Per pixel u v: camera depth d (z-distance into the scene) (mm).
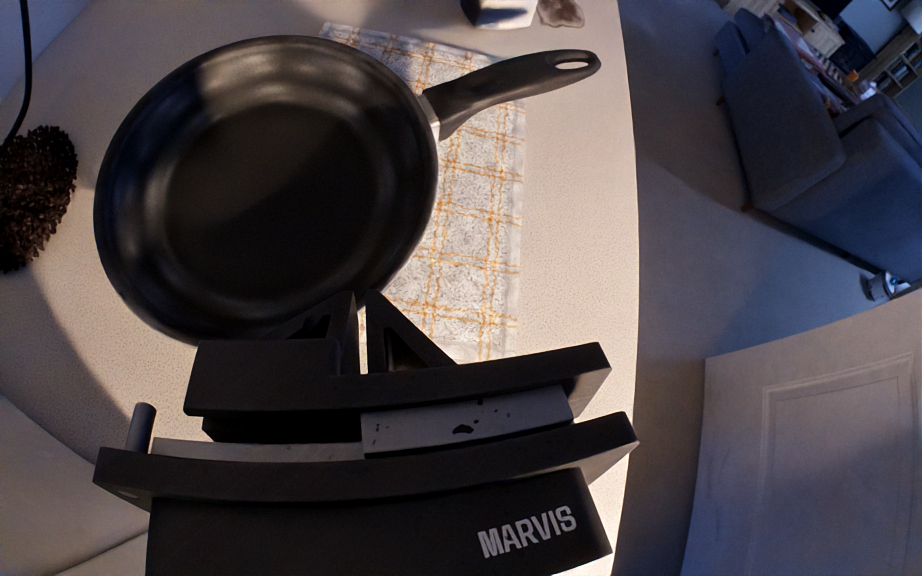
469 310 219
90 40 227
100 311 155
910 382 500
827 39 2820
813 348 824
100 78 216
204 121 217
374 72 236
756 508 756
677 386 1197
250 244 196
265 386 61
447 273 225
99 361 143
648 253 1423
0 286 128
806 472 669
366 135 246
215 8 278
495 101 242
